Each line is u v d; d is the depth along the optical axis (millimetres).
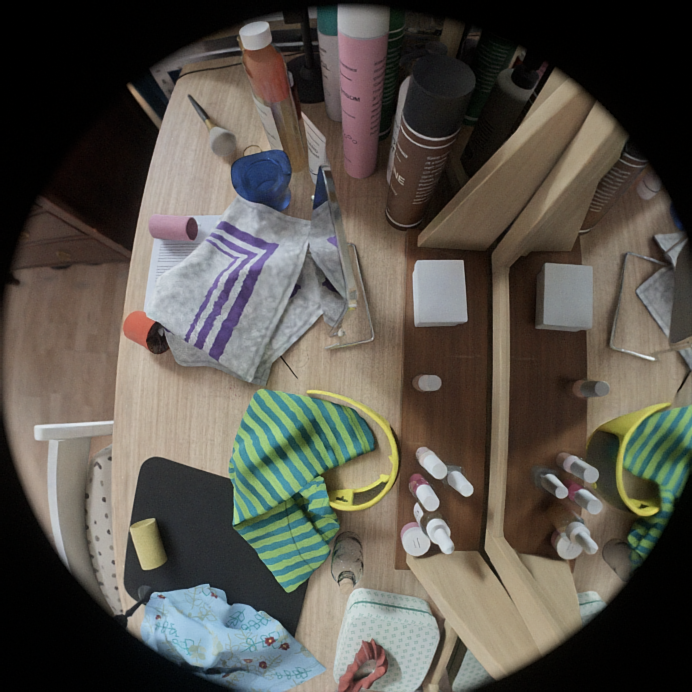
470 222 350
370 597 384
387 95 372
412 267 423
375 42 242
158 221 413
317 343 434
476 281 420
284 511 394
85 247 849
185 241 448
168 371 432
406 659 338
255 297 412
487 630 239
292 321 428
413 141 276
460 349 412
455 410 405
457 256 424
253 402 411
